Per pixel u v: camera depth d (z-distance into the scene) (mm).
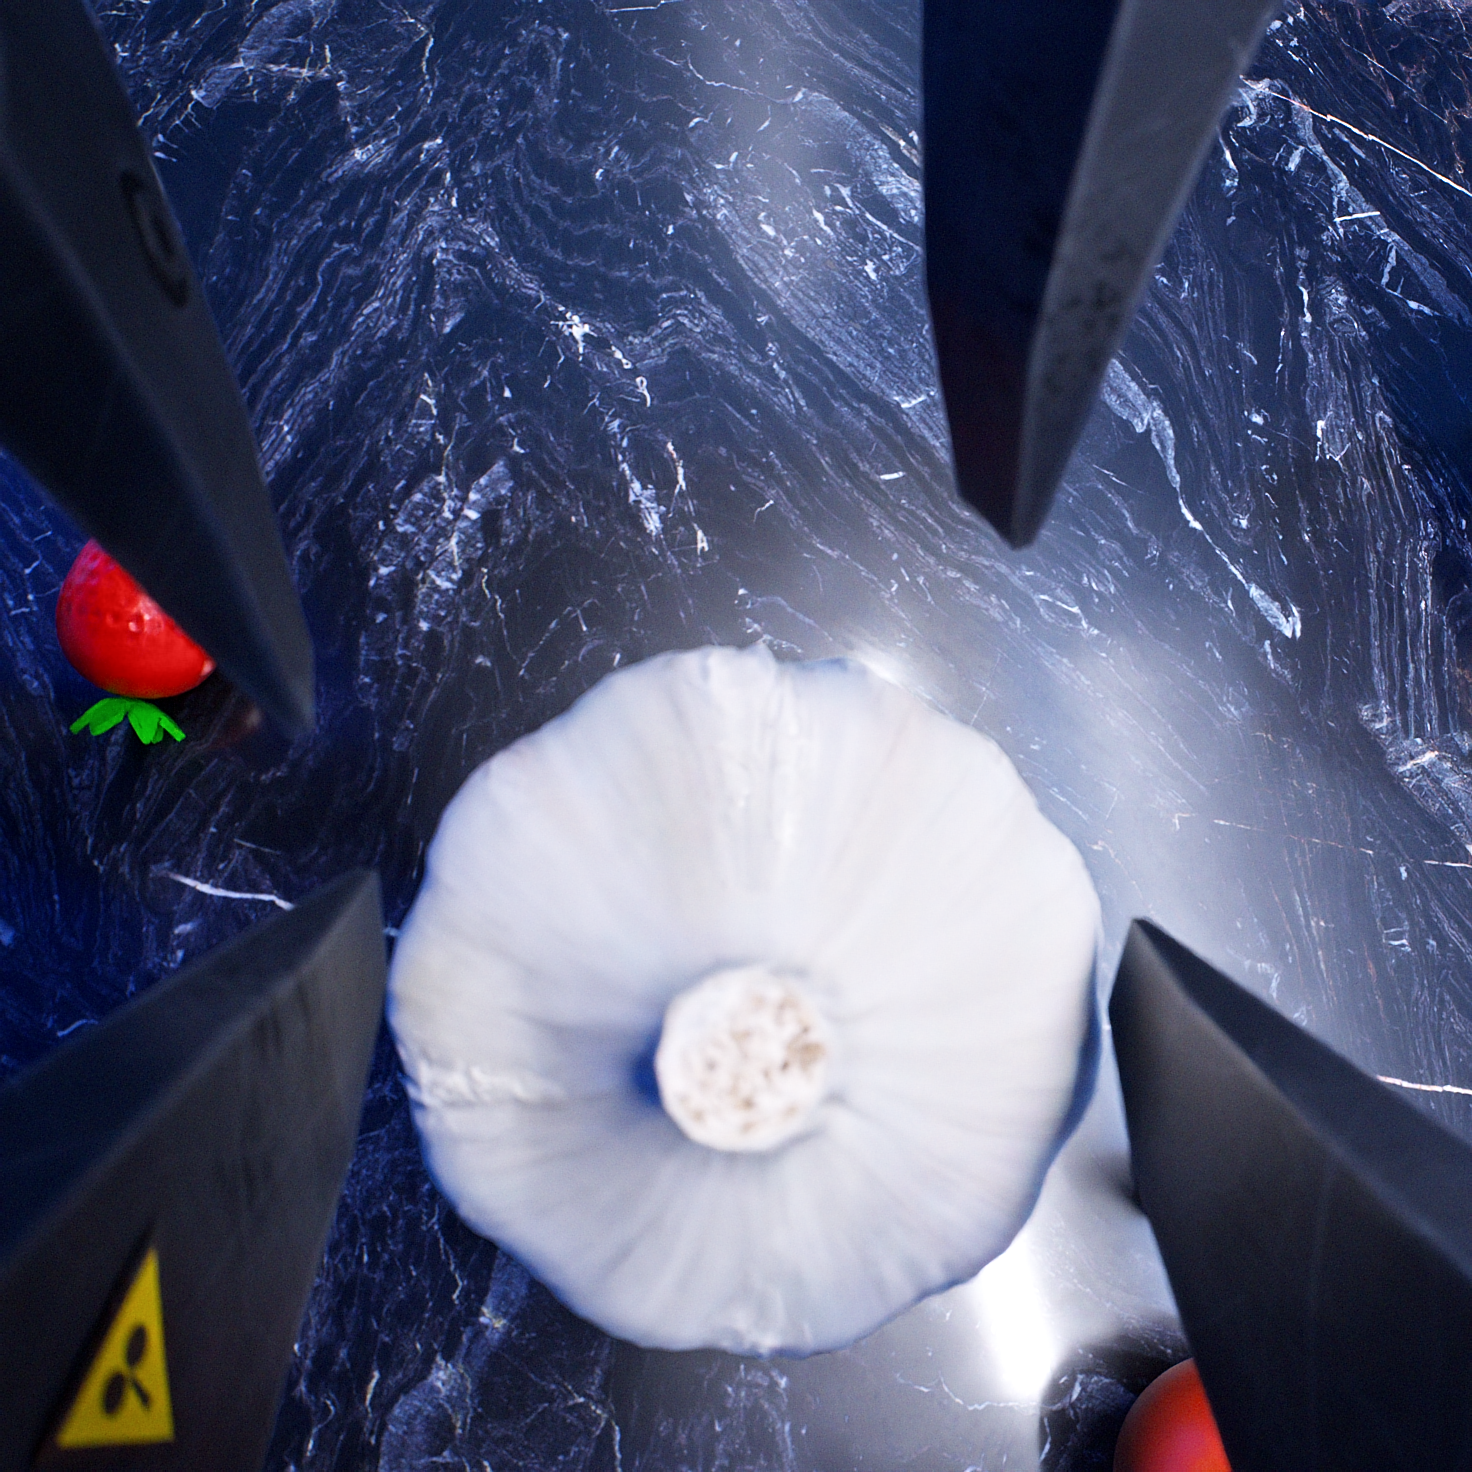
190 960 215
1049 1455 272
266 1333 64
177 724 220
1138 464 334
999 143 71
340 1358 213
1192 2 59
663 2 298
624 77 289
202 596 54
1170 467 338
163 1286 52
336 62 255
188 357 53
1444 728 362
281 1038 65
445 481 254
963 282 78
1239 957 318
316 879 229
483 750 249
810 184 307
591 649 263
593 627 264
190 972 63
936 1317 268
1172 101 64
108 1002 205
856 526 295
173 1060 55
